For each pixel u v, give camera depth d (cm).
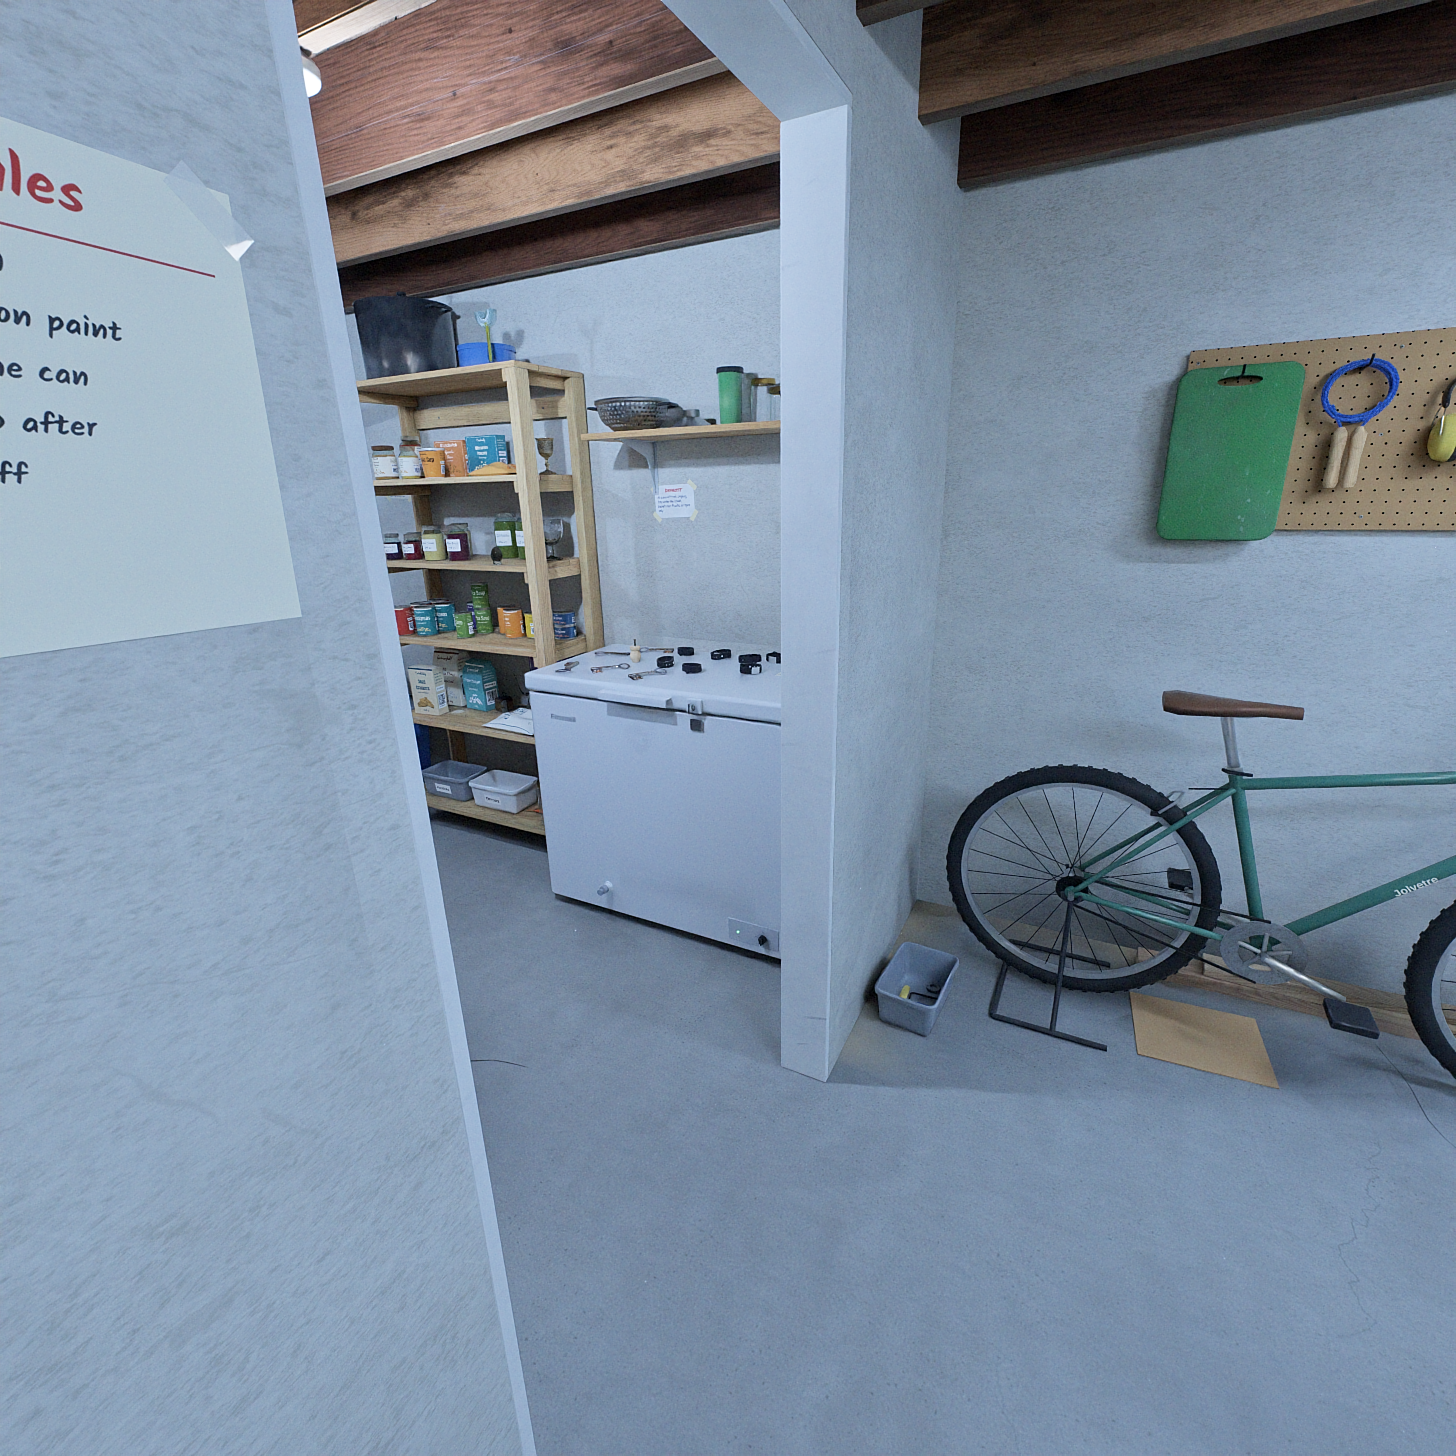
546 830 252.9
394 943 58.7
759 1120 170.4
